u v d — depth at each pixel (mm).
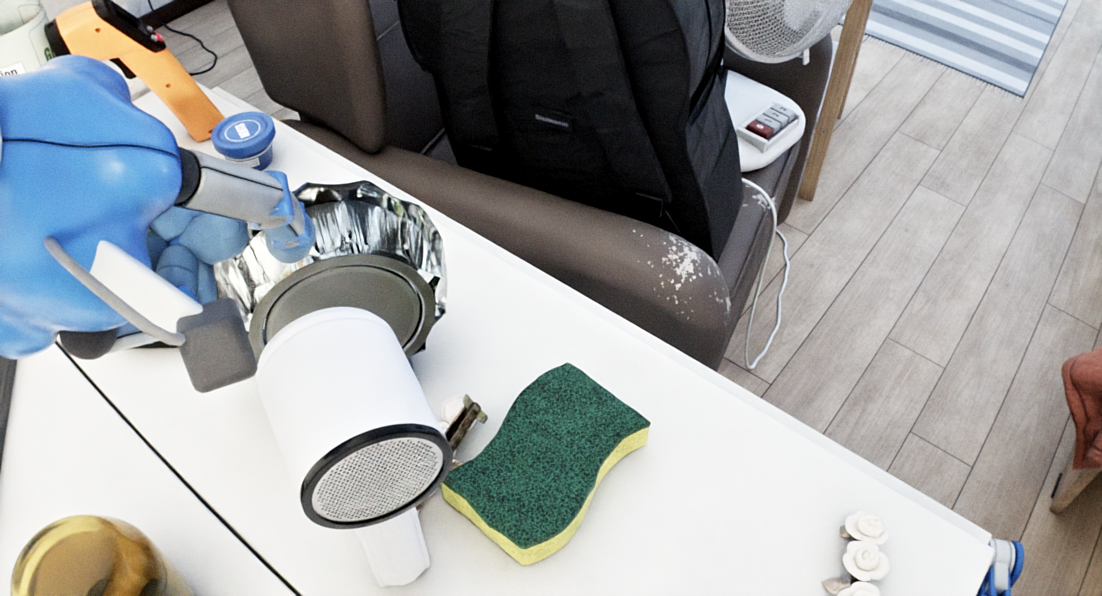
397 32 1068
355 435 275
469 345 530
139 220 233
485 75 855
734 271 1028
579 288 874
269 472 464
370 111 859
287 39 857
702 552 433
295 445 283
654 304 838
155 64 605
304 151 668
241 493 454
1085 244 1692
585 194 962
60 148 209
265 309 411
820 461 471
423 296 448
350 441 273
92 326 232
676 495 457
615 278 839
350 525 306
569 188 965
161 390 502
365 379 291
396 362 308
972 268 1632
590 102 821
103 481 456
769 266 1627
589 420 460
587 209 864
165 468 464
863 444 1344
